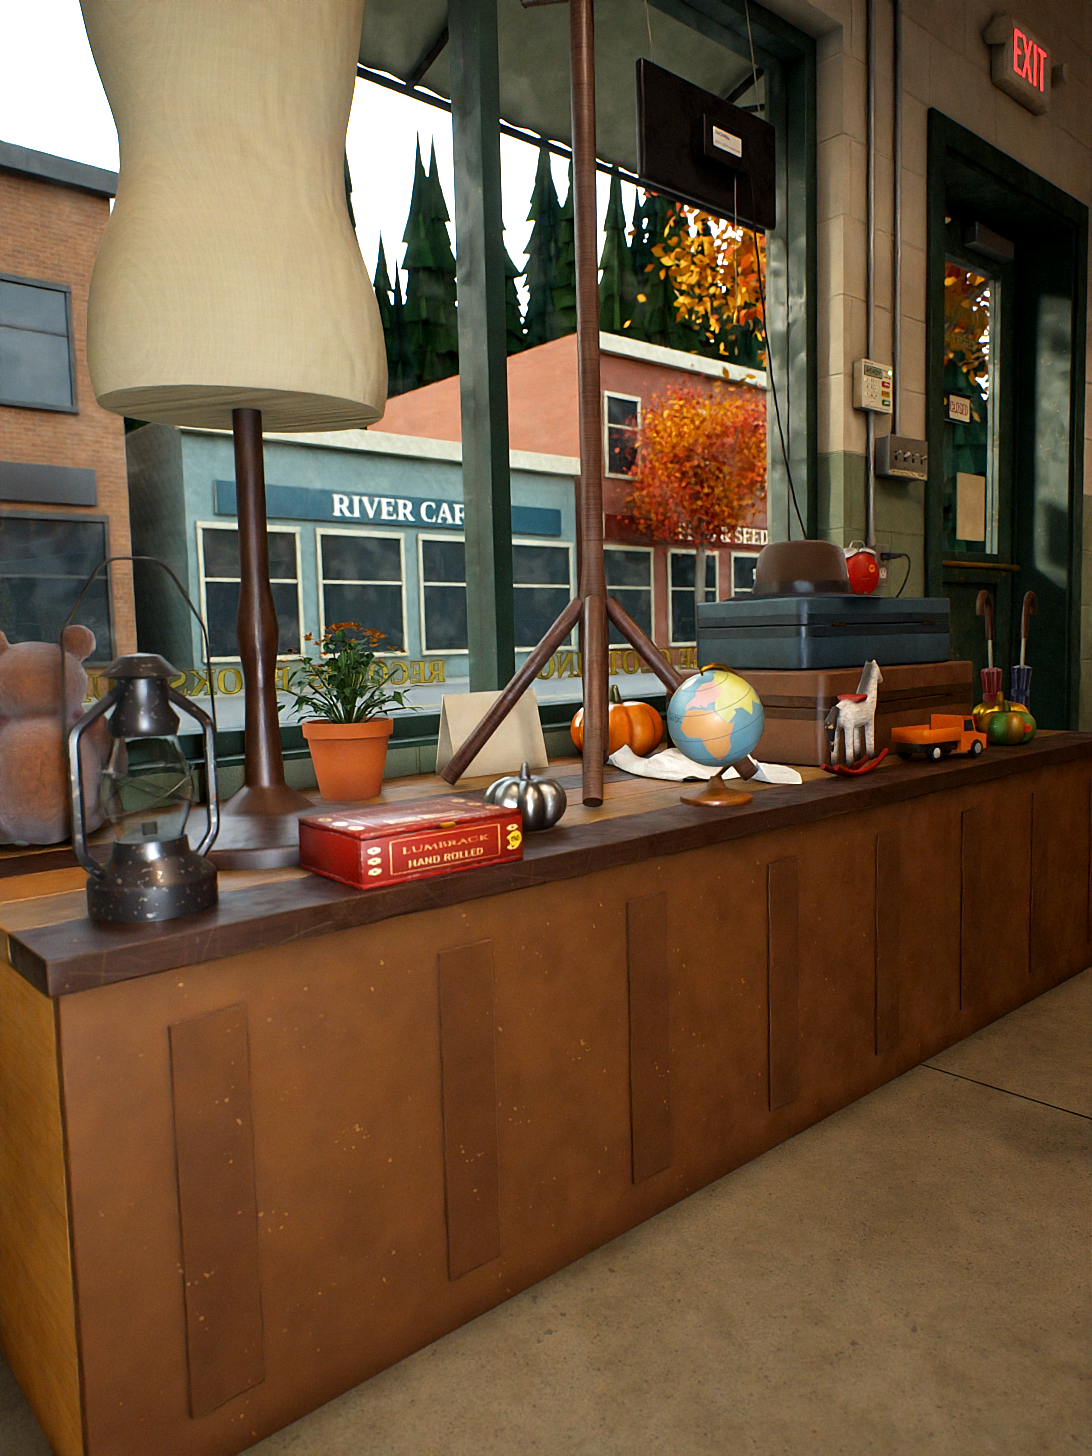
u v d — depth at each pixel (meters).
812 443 2.760
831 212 2.692
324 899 0.969
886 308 2.824
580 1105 1.206
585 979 1.202
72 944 0.841
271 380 1.120
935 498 3.013
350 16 1.196
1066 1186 1.350
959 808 1.787
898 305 2.829
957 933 1.805
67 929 0.887
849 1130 1.516
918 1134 1.499
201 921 0.902
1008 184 3.240
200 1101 0.892
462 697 1.827
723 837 1.340
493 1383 1.018
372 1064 1.012
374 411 1.244
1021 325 3.733
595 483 1.616
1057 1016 1.937
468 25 2.009
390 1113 1.029
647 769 1.739
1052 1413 0.962
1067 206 3.506
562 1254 1.199
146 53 1.089
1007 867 1.923
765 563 2.044
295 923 0.936
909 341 2.911
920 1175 1.386
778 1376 1.018
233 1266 0.920
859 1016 1.604
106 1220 0.848
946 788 1.729
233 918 0.909
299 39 1.135
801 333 2.731
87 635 1.297
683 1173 1.338
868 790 1.568
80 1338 0.840
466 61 2.022
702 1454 0.924
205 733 0.995
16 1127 0.956
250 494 1.219
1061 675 3.719
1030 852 1.986
